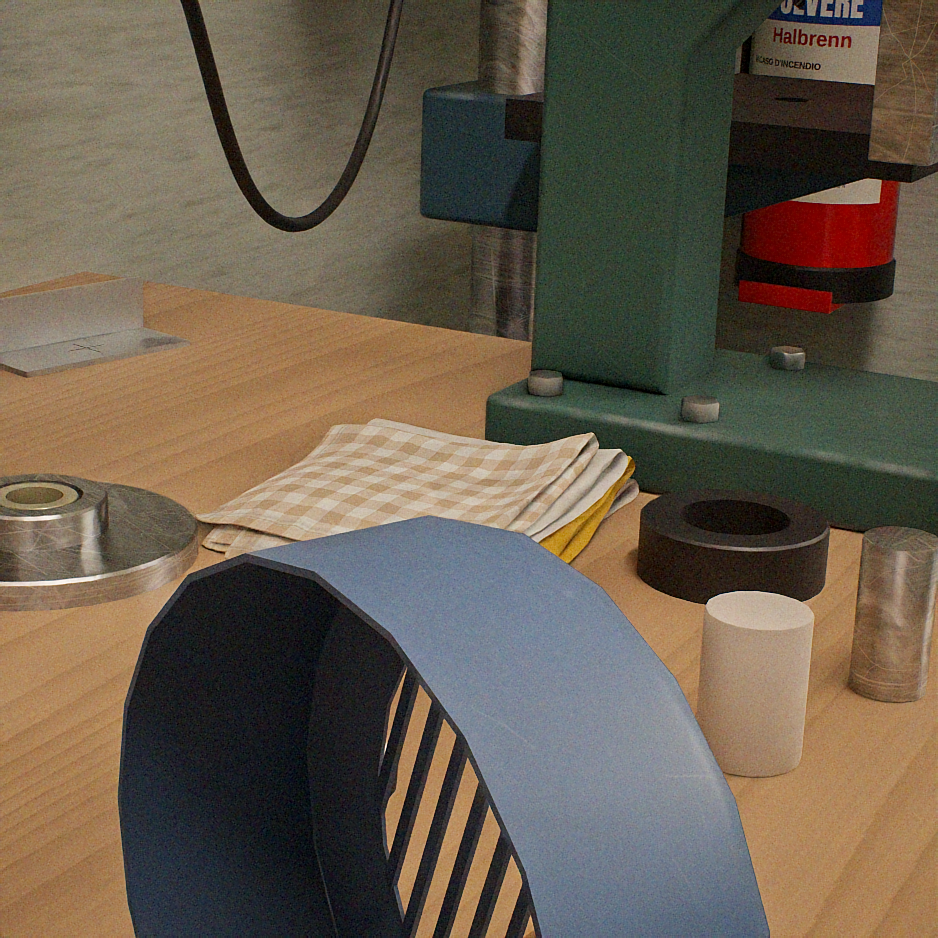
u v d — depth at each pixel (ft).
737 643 1.822
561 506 2.428
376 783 1.333
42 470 2.673
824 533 2.315
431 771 1.845
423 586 1.046
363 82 4.710
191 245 4.215
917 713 2.010
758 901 1.017
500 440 2.754
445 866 1.674
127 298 3.390
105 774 1.816
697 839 0.998
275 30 4.353
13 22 3.616
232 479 2.665
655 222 2.706
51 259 3.822
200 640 1.241
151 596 2.245
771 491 2.579
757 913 1.013
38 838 1.696
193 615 1.211
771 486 2.577
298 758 1.357
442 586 1.049
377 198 4.858
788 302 6.092
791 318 6.732
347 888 1.359
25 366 3.151
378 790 1.330
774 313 6.757
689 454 2.621
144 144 4.015
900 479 2.491
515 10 4.366
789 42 5.932
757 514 2.415
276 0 4.337
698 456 2.616
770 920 1.608
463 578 1.060
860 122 3.906
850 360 6.669
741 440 2.586
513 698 0.989
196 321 3.527
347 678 1.321
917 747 1.932
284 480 2.517
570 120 2.729
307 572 1.051
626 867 0.969
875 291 6.139
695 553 2.269
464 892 1.634
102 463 2.712
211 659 1.262
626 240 2.733
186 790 1.306
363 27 4.668
